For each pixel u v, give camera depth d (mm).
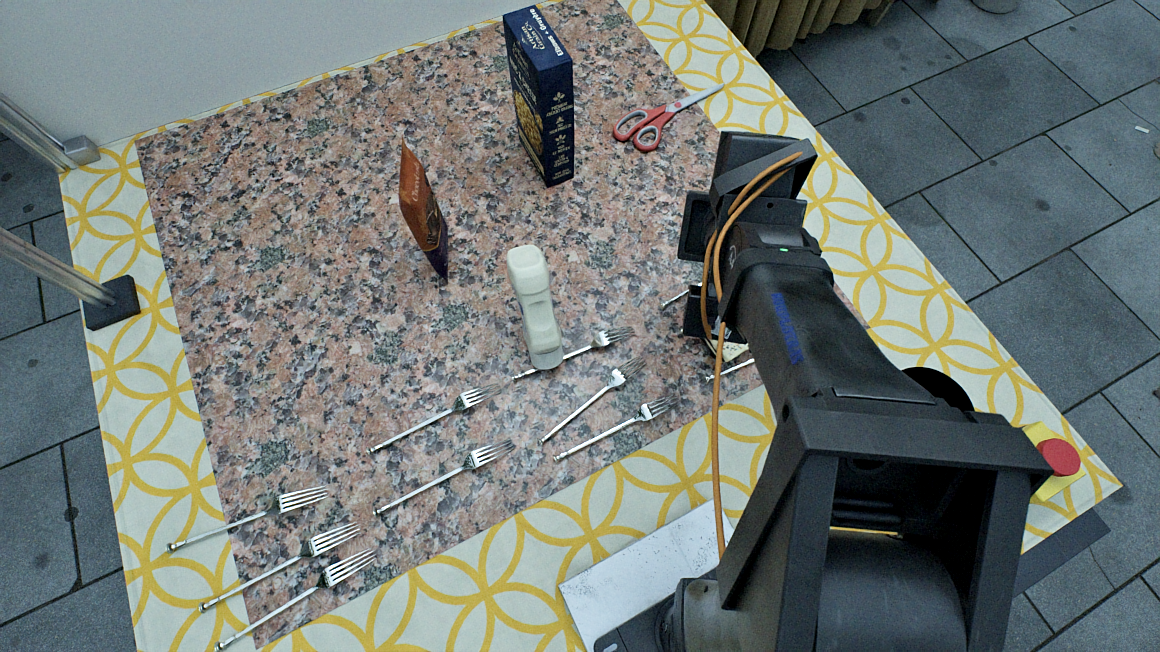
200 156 804
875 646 203
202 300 711
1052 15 2215
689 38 925
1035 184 1869
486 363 685
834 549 222
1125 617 1342
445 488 624
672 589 574
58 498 1401
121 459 630
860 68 2073
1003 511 197
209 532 593
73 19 669
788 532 202
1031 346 1627
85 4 662
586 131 838
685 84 883
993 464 189
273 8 762
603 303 722
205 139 817
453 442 645
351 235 755
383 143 821
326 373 675
